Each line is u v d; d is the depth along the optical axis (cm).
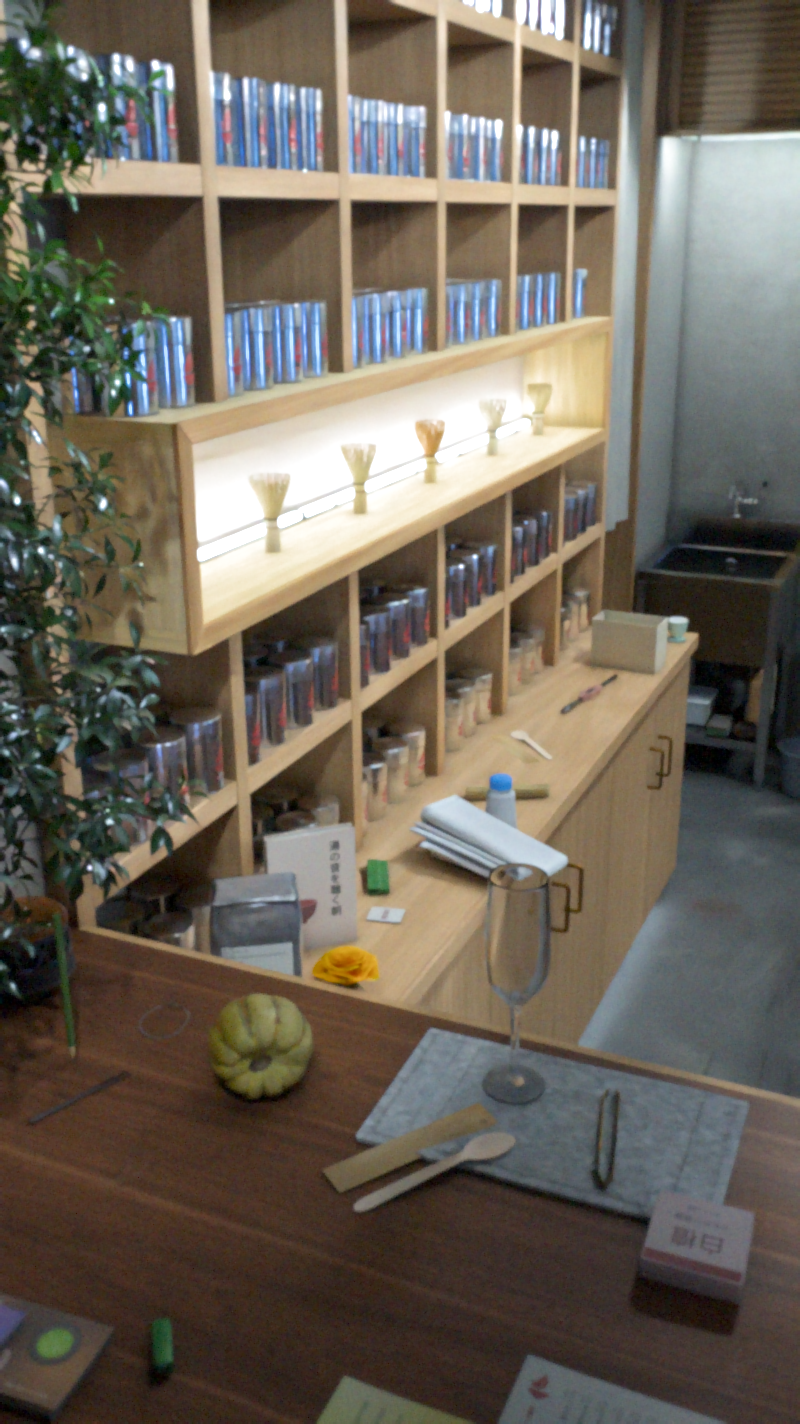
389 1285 99.1
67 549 109.5
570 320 287.4
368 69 211.4
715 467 432.4
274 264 190.7
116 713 116.1
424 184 208.0
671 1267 97.9
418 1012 133.3
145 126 145.6
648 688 293.9
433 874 211.2
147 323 147.9
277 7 178.5
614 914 295.0
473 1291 98.4
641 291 376.7
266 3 178.9
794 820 395.3
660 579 406.2
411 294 213.7
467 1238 103.6
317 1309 97.0
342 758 213.5
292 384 179.5
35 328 111.2
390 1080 122.8
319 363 186.2
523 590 280.3
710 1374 91.1
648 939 330.9
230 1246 103.0
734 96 357.0
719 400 425.0
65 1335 94.0
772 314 410.0
